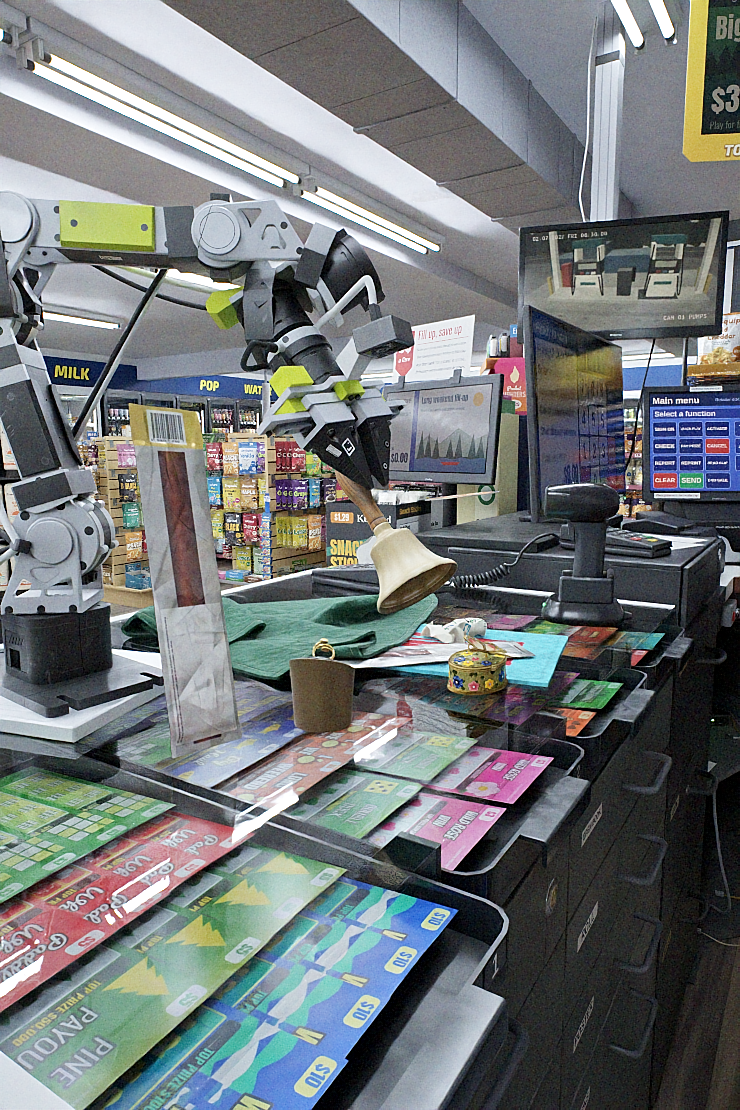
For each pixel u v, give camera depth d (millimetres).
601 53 1979
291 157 2972
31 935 423
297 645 833
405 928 428
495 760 667
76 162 2734
